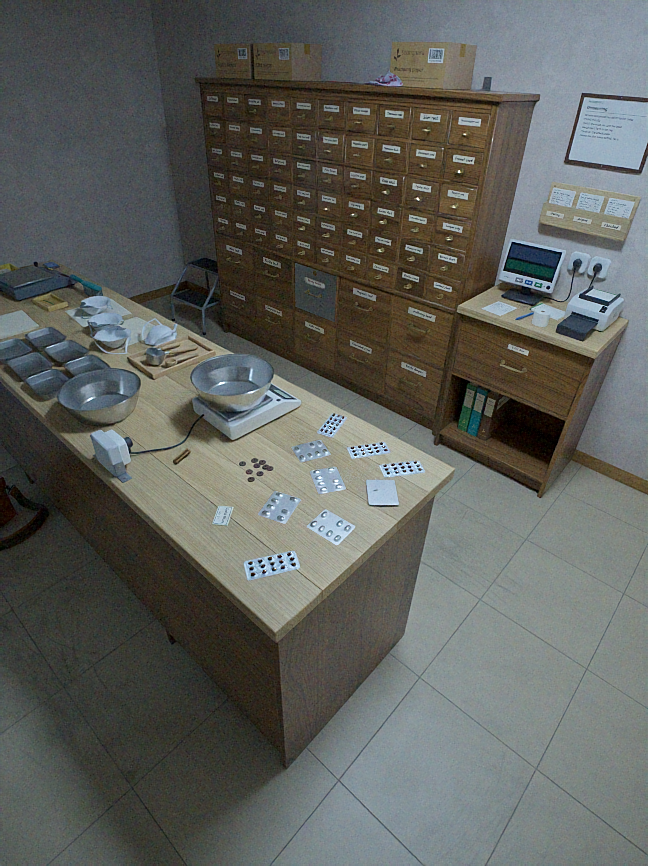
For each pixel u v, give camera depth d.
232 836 1.395
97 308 2.138
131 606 1.992
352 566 1.142
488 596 2.073
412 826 1.425
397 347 2.866
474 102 2.010
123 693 1.713
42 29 3.086
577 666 1.831
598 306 2.157
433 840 1.398
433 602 2.045
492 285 2.653
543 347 2.198
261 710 1.423
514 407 2.901
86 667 1.783
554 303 2.429
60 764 1.526
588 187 2.178
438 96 2.080
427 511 1.481
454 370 2.576
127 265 4.215
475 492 2.581
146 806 1.446
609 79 1.955
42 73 3.191
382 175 2.449
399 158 2.348
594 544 2.313
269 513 1.247
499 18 2.116
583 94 2.028
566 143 2.160
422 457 1.445
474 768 1.552
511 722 1.667
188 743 1.591
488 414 2.664
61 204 3.626
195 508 1.259
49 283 2.362
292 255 3.116
